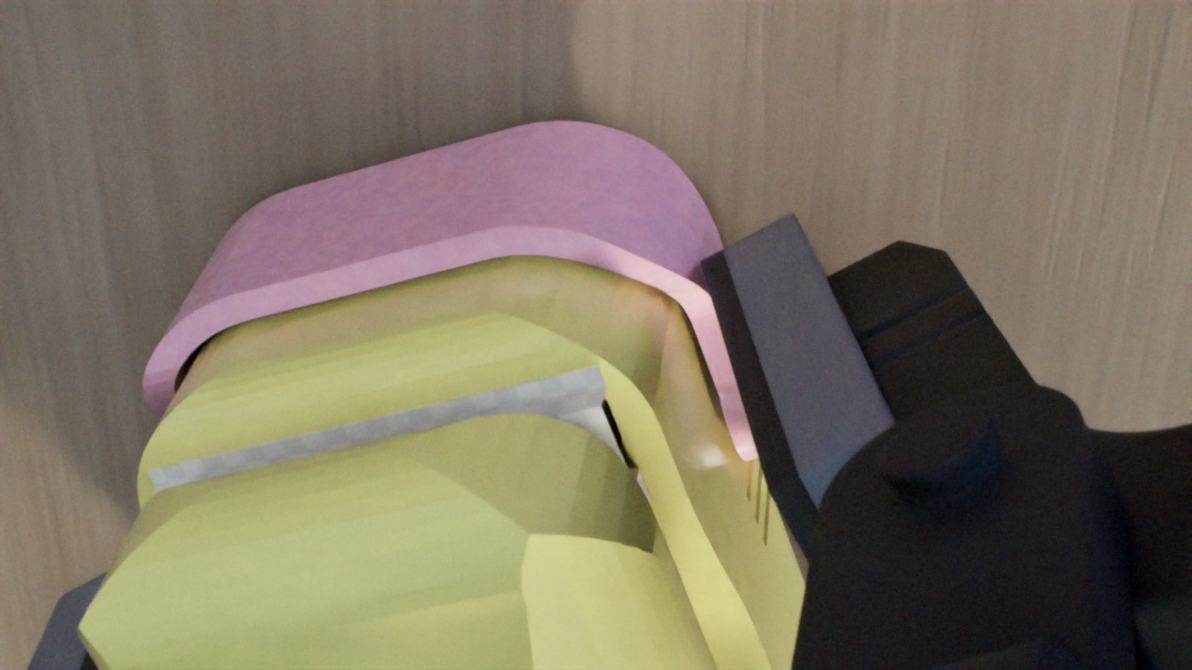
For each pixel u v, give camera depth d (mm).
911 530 76
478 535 97
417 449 101
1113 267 131
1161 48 122
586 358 109
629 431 111
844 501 81
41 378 149
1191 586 72
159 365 123
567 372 110
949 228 131
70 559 160
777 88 127
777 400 95
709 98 128
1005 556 71
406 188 124
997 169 128
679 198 123
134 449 152
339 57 130
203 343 132
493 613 98
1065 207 129
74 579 161
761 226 133
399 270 117
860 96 127
